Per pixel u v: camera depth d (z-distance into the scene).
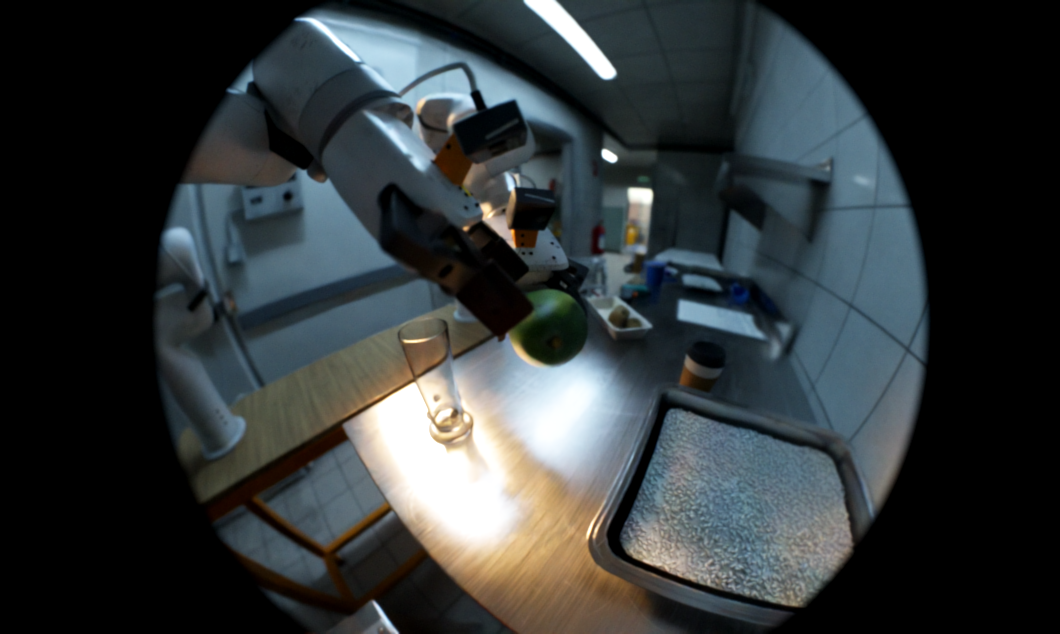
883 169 0.124
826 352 0.317
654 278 1.048
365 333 1.198
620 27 0.978
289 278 0.791
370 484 0.940
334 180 0.096
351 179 0.095
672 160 3.382
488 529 0.198
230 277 0.547
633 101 2.197
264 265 0.675
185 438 0.170
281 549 0.471
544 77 1.612
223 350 0.518
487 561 0.167
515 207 0.209
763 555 0.108
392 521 0.792
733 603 0.074
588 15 0.896
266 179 0.111
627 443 0.300
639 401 0.374
